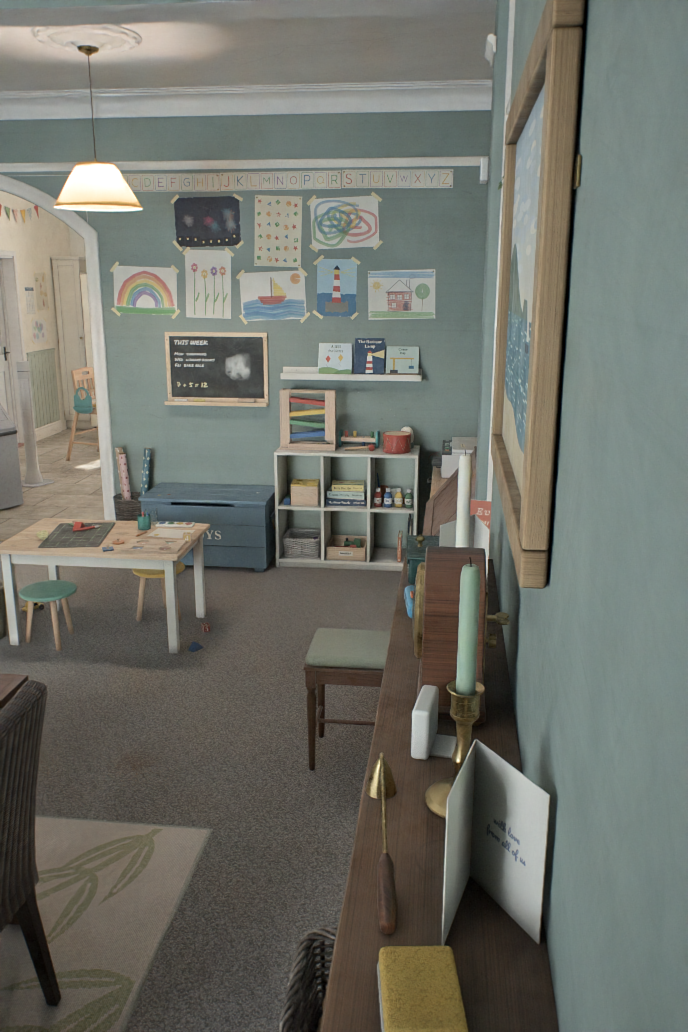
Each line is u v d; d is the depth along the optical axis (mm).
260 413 5813
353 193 5380
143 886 2698
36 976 2349
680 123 412
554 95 736
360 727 3665
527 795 769
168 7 2736
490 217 2748
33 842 2158
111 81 5059
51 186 5587
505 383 1420
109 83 5111
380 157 5307
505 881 816
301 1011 1997
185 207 5520
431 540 1790
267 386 5741
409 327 5551
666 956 388
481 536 1581
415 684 1281
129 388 5875
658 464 432
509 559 1395
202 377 5785
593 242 658
